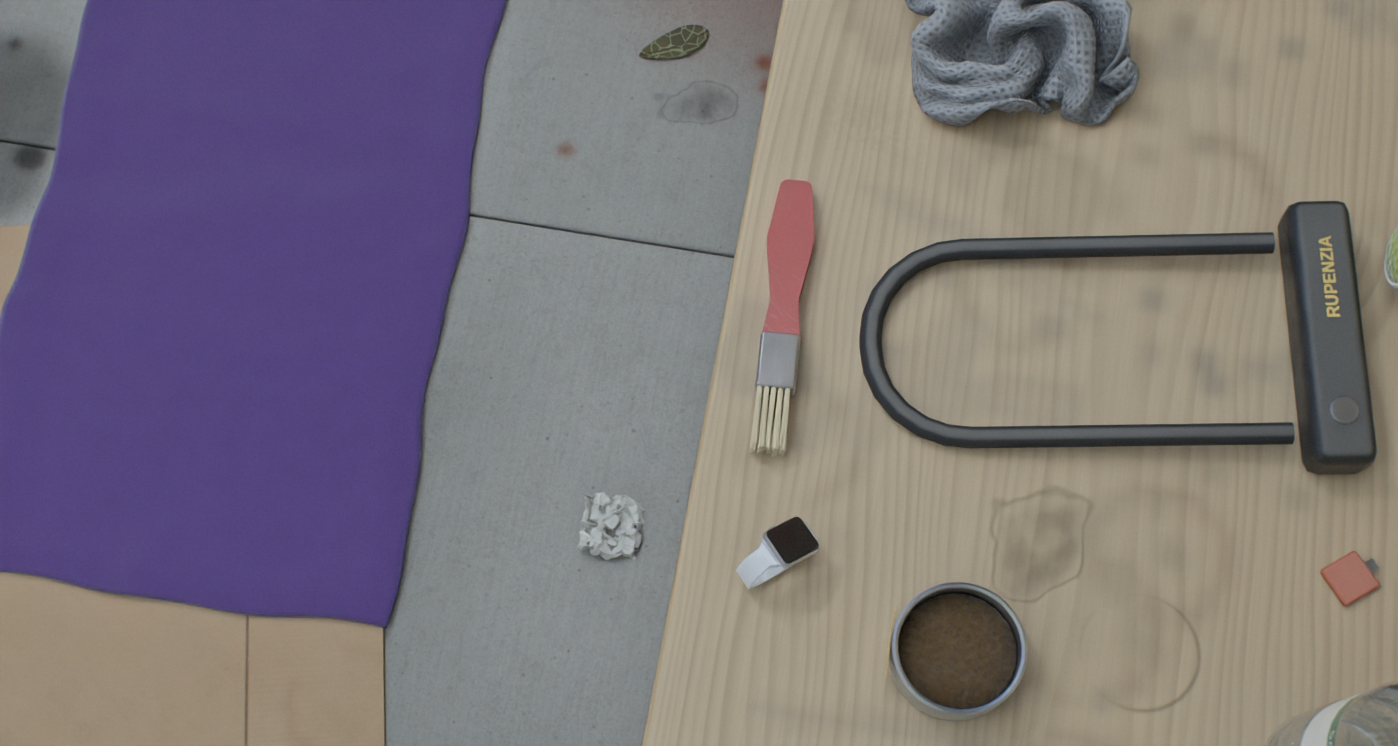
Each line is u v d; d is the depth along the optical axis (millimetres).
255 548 1887
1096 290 1010
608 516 1879
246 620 1869
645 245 1995
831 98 1051
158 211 2010
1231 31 1058
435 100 2049
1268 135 1036
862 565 964
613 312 1971
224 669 1854
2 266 2000
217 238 1997
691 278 1981
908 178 1034
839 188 1033
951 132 1042
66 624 1873
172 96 2059
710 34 2074
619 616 1866
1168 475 975
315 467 1912
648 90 2054
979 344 1001
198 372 1949
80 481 1914
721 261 1987
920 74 1040
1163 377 993
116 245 1998
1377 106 1040
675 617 958
